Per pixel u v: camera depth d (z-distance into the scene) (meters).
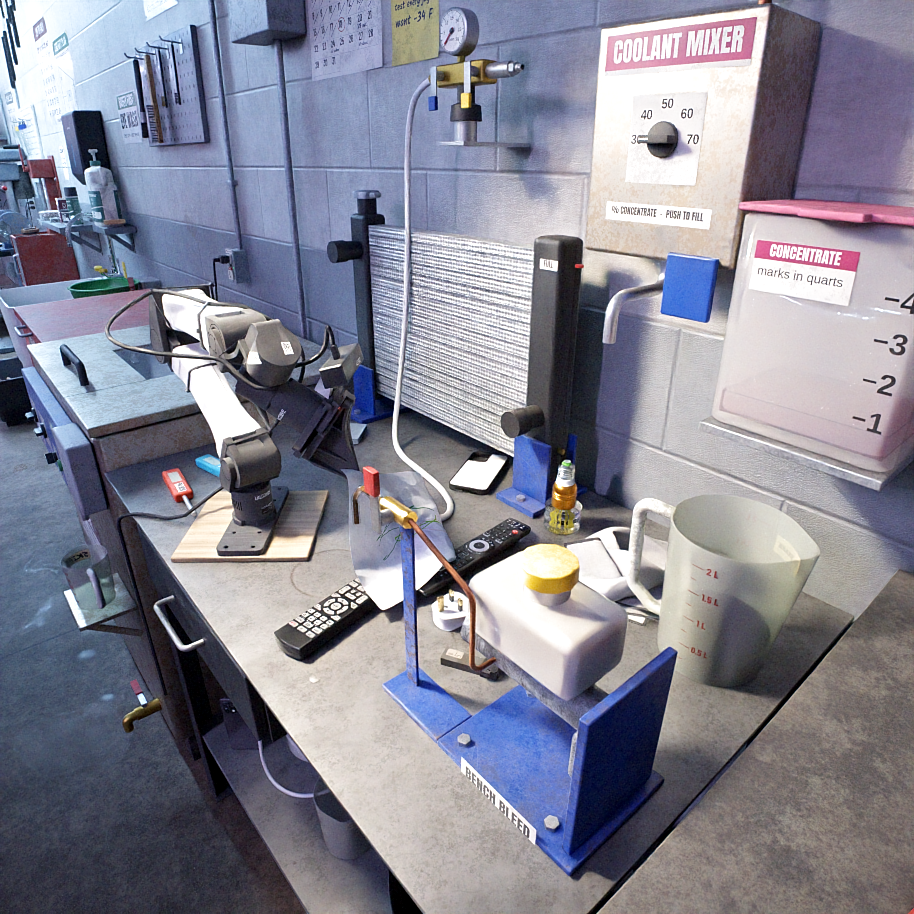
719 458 0.936
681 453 0.985
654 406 1.000
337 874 1.163
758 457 0.888
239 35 1.487
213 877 1.357
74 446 1.176
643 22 0.707
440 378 1.217
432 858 0.532
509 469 1.207
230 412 0.958
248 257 2.032
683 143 0.712
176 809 1.505
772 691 0.703
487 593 0.550
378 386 1.402
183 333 1.012
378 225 1.256
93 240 3.713
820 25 0.678
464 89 0.915
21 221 4.384
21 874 1.341
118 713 1.770
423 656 0.756
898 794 0.469
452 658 0.737
